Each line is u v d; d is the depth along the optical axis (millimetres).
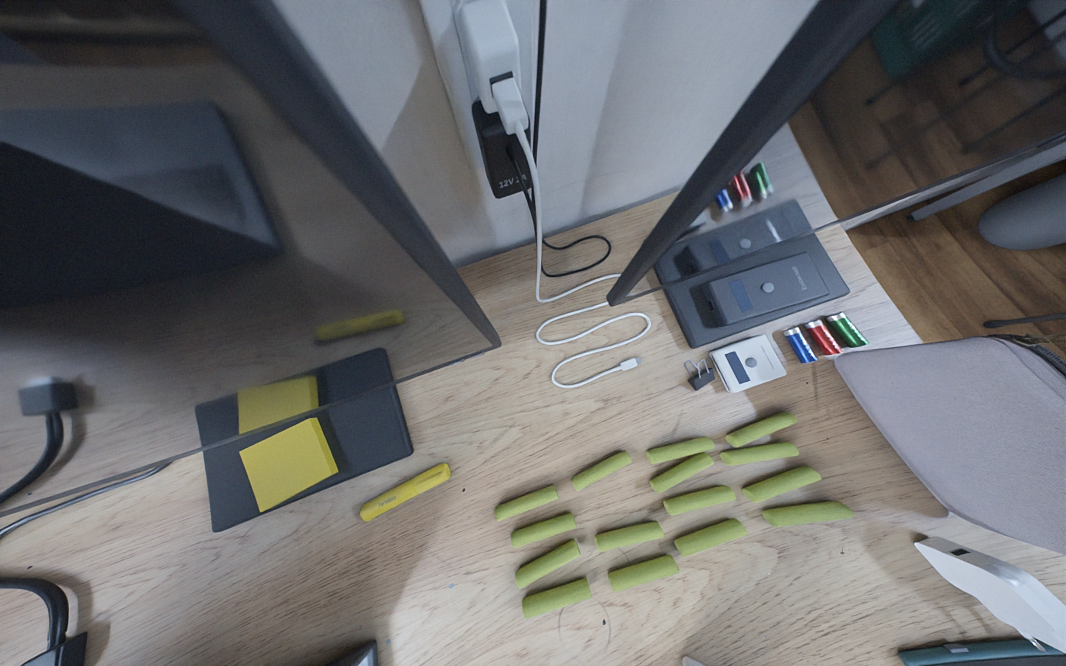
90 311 73
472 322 162
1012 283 1137
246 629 300
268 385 147
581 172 298
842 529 315
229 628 300
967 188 1069
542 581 304
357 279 86
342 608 301
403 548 309
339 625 299
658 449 314
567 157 273
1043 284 1136
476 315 154
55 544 314
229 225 59
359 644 296
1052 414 243
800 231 245
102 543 313
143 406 127
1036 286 1135
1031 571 314
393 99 184
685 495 310
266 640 298
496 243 365
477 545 309
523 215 330
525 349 344
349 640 297
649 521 313
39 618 305
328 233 67
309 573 306
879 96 103
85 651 300
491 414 331
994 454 273
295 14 149
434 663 294
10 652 302
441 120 203
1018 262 1149
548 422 330
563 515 306
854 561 311
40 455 147
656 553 309
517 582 289
